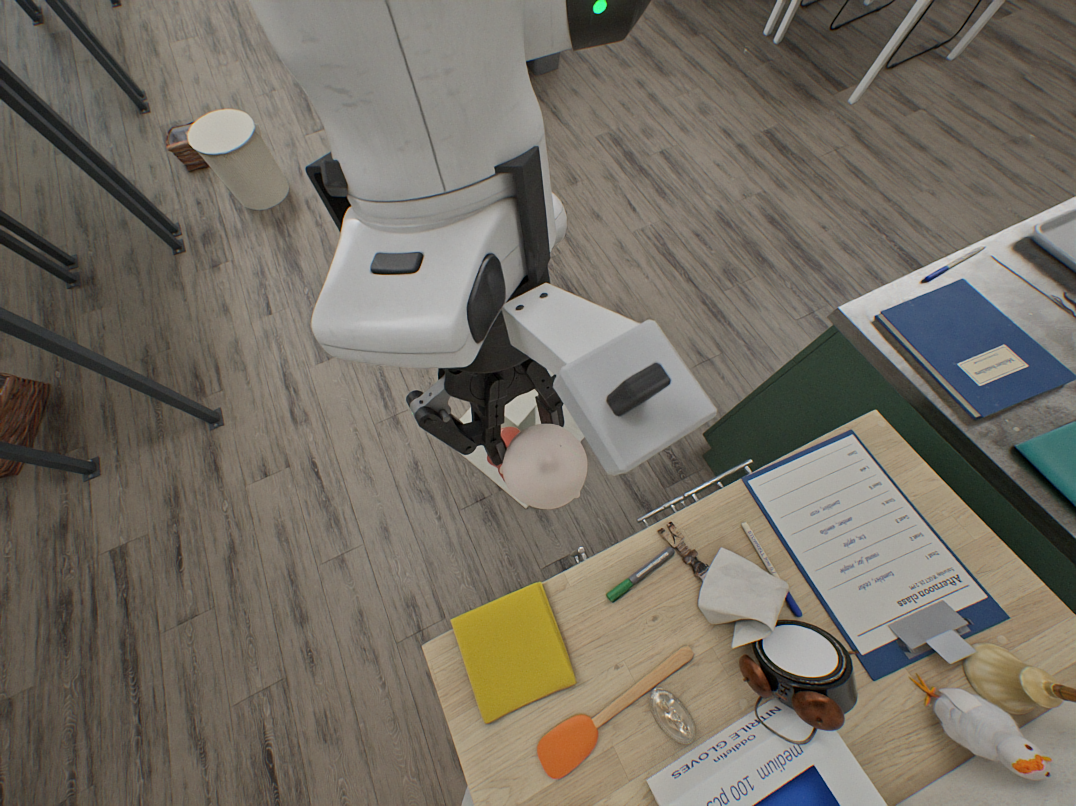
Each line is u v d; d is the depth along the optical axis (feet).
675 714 1.954
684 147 7.708
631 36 9.016
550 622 2.115
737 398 5.806
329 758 4.443
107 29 9.665
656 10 9.312
